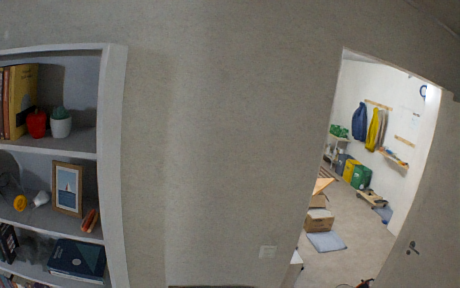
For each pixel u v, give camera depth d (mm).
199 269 1318
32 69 747
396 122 4392
